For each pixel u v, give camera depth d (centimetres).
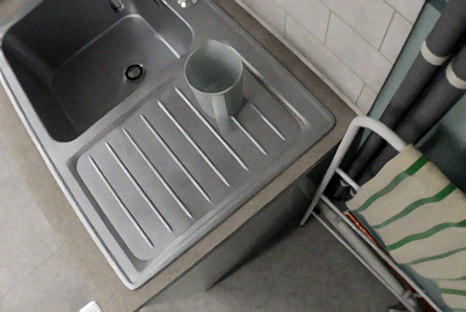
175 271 67.9
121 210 72.8
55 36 103.4
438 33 37.6
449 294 67.3
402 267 117.8
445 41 37.5
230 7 84.2
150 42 111.6
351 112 73.8
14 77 84.9
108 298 67.5
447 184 45.1
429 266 64.8
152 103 79.2
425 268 66.8
